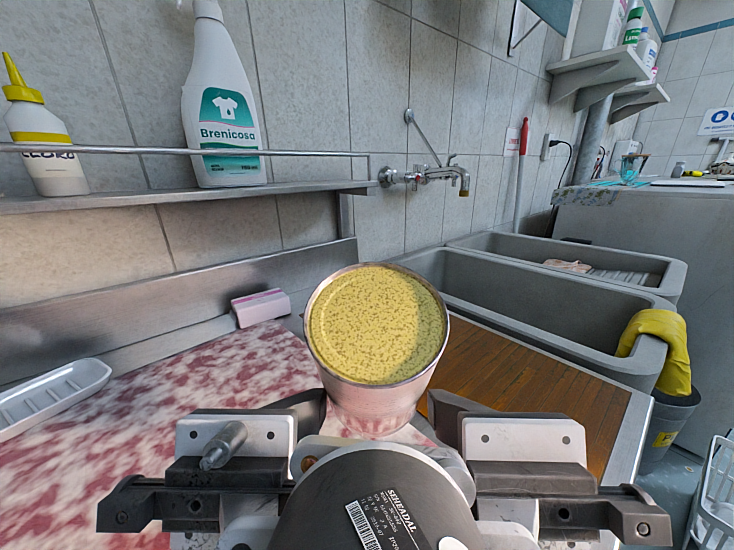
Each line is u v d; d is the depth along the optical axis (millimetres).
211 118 384
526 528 77
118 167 401
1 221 347
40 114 297
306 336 131
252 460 98
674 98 2378
